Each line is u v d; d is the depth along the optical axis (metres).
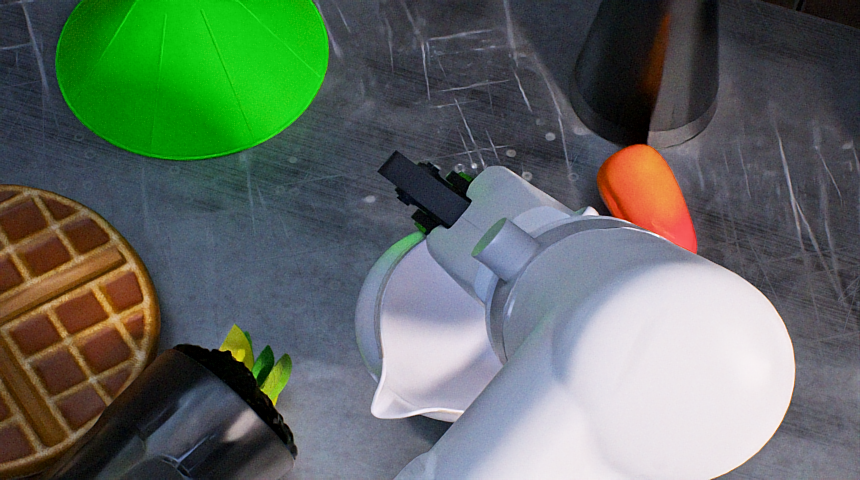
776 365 0.604
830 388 1.040
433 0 1.157
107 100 1.096
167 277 1.066
